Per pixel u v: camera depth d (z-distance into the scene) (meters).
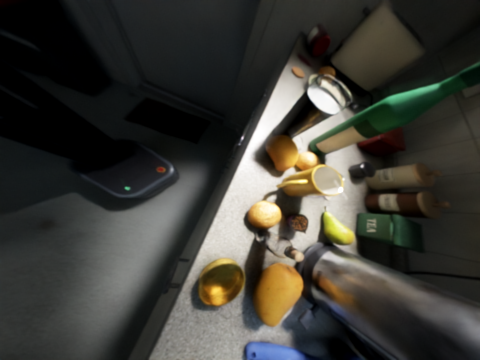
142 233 0.886
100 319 0.726
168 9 0.681
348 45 0.442
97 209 0.836
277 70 0.742
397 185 0.368
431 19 0.469
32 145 0.409
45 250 0.719
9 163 0.754
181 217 0.992
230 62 0.861
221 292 0.207
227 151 1.276
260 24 0.572
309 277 0.233
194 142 1.169
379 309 0.152
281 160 0.272
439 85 0.181
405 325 0.134
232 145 1.313
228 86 1.033
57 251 0.733
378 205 0.365
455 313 0.125
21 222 0.714
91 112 0.959
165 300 0.446
